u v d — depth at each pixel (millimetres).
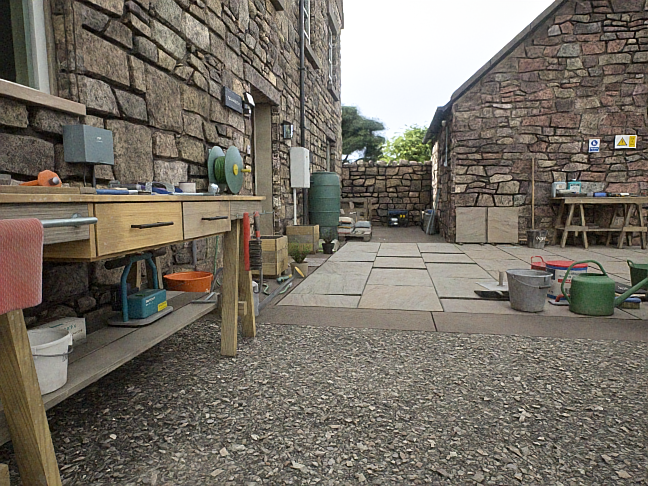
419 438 1363
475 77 6817
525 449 1289
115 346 1493
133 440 1359
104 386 1763
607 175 6691
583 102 6640
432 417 1500
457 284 3792
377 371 1896
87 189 1157
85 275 2132
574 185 6578
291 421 1473
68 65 2038
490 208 7004
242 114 4268
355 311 2897
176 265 3049
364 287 3692
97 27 2180
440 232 8829
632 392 1670
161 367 1955
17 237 740
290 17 6121
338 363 1990
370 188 11716
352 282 3911
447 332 2445
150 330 1673
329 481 1150
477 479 1160
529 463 1232
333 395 1664
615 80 6516
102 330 1677
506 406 1562
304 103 7029
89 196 1000
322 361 2010
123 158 2416
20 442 950
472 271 4456
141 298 1735
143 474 1199
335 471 1201
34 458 956
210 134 3517
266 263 4022
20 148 1758
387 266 4810
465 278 4073
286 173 5918
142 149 2586
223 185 3619
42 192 943
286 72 5940
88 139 1966
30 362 920
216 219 1624
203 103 3405
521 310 2887
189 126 3183
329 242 5901
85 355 1416
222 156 3450
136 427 1444
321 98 8524
